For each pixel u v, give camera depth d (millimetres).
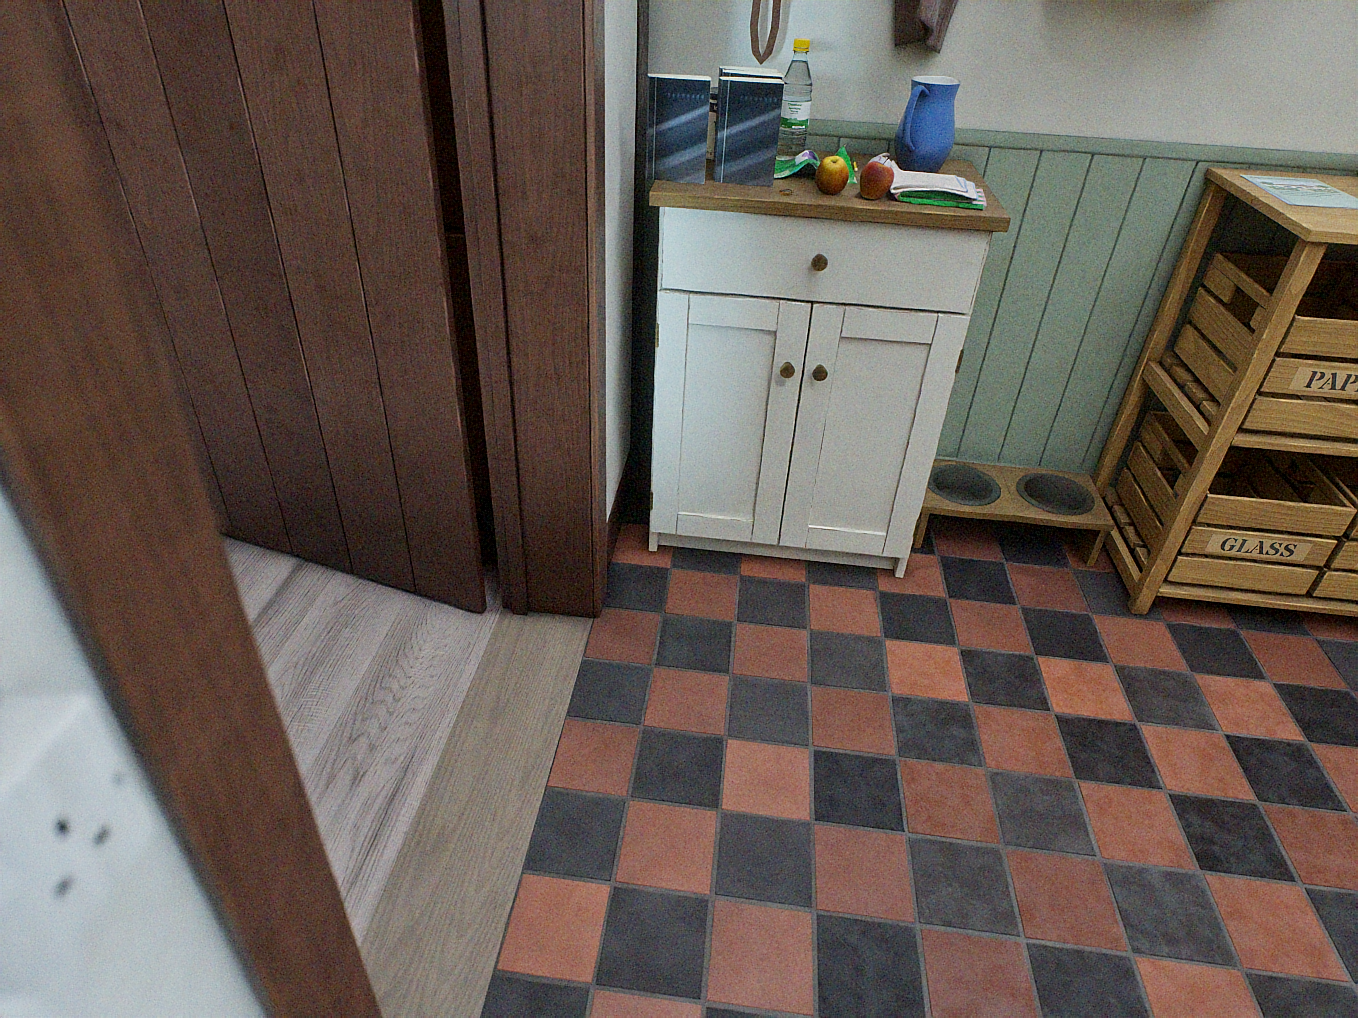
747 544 2041
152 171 1505
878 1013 1208
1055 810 1497
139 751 411
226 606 456
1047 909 1346
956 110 1779
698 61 1785
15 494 323
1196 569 1868
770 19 1725
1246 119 1725
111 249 350
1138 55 1684
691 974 1242
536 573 1795
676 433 1830
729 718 1640
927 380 1690
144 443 381
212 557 439
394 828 1418
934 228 1522
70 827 333
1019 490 2090
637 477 2317
